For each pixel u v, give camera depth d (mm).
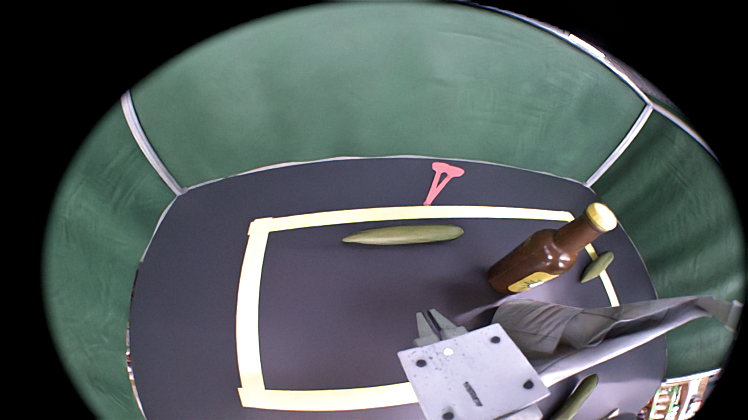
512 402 83
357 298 280
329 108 291
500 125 358
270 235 319
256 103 224
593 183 529
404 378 232
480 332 129
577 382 225
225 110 206
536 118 310
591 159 429
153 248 285
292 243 314
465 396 93
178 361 194
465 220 365
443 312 279
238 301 260
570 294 308
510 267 243
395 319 270
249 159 379
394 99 283
